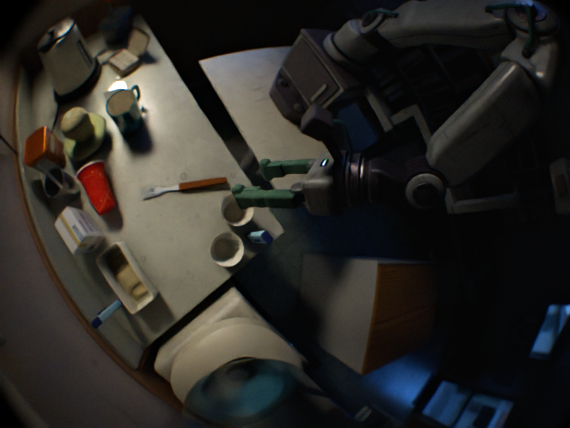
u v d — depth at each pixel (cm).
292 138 53.8
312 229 163.6
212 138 47.1
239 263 48.3
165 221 40.8
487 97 9.5
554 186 13.8
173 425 22.0
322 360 158.9
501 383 161.0
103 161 33.4
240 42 102.9
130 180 37.0
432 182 16.2
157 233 39.7
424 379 258.3
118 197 35.5
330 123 16.3
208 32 77.2
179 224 42.4
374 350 84.2
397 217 218.7
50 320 13.5
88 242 26.5
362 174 19.5
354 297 99.8
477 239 166.6
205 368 30.2
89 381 13.7
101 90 31.1
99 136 29.6
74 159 26.5
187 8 51.3
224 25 78.5
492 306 191.9
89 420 7.5
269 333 38.7
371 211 197.7
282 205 22.7
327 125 16.2
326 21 104.3
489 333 212.7
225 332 34.5
